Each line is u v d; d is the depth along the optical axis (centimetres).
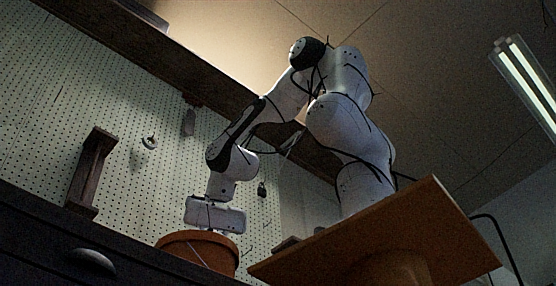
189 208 132.5
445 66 255.8
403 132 292.8
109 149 153.6
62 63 169.9
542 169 328.4
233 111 229.2
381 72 257.7
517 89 251.5
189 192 179.5
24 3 172.8
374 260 67.8
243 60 248.0
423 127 290.4
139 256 75.7
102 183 151.6
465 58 251.9
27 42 162.1
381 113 280.2
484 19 233.1
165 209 165.0
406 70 257.2
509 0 224.3
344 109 89.5
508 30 238.1
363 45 244.1
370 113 279.9
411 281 64.1
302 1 223.9
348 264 70.6
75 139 153.4
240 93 221.3
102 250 71.5
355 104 93.2
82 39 186.9
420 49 246.9
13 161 129.9
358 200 79.0
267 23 232.2
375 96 270.3
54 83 160.9
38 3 177.9
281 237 203.9
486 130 294.8
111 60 192.9
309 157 255.8
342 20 232.6
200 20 228.8
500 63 238.4
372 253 68.6
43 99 152.8
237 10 225.9
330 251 67.5
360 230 63.9
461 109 280.3
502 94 272.3
